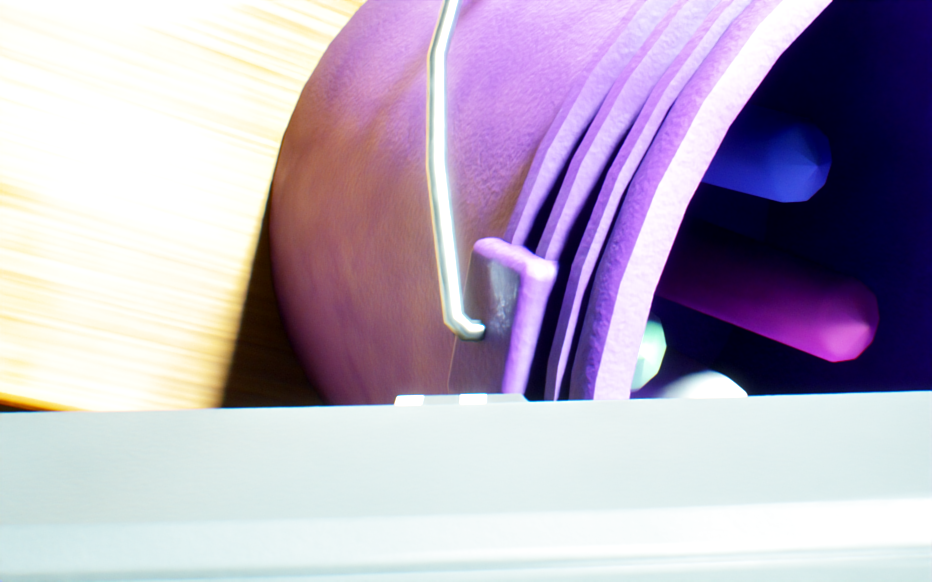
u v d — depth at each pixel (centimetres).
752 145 34.3
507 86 27.6
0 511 8.3
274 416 10.1
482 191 26.4
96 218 34.4
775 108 43.1
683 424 10.0
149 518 8.2
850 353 34.6
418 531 8.2
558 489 8.7
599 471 9.0
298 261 34.5
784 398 10.6
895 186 39.9
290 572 8.0
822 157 34.1
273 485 8.8
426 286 27.5
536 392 22.3
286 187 35.6
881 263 40.5
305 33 36.7
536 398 22.3
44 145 33.5
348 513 8.3
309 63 36.9
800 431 9.8
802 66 41.0
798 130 34.0
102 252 34.5
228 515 8.3
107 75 34.1
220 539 8.1
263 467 9.1
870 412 10.2
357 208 31.2
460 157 27.7
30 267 33.6
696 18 23.4
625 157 21.8
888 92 38.8
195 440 9.6
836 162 41.6
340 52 36.0
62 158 33.8
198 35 35.2
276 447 9.5
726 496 8.6
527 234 23.4
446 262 23.1
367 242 30.4
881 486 8.8
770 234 44.1
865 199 40.9
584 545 8.2
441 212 23.5
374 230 30.1
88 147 34.1
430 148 24.1
